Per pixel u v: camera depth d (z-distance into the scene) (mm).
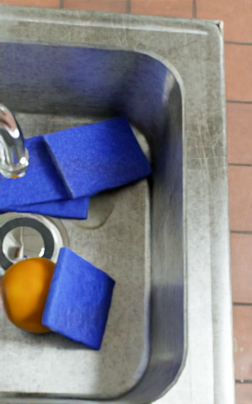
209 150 628
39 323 632
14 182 710
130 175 728
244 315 1469
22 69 686
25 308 624
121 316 695
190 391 557
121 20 662
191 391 557
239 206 1548
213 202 611
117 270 710
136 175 731
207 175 620
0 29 648
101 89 715
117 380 675
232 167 1578
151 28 664
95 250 715
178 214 626
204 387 559
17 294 626
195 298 583
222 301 582
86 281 652
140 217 731
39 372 670
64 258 620
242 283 1491
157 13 1692
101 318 678
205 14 1705
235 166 1579
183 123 638
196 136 632
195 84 649
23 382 665
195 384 559
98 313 672
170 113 683
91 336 661
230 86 1646
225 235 602
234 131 1608
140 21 664
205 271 591
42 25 654
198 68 655
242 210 1546
